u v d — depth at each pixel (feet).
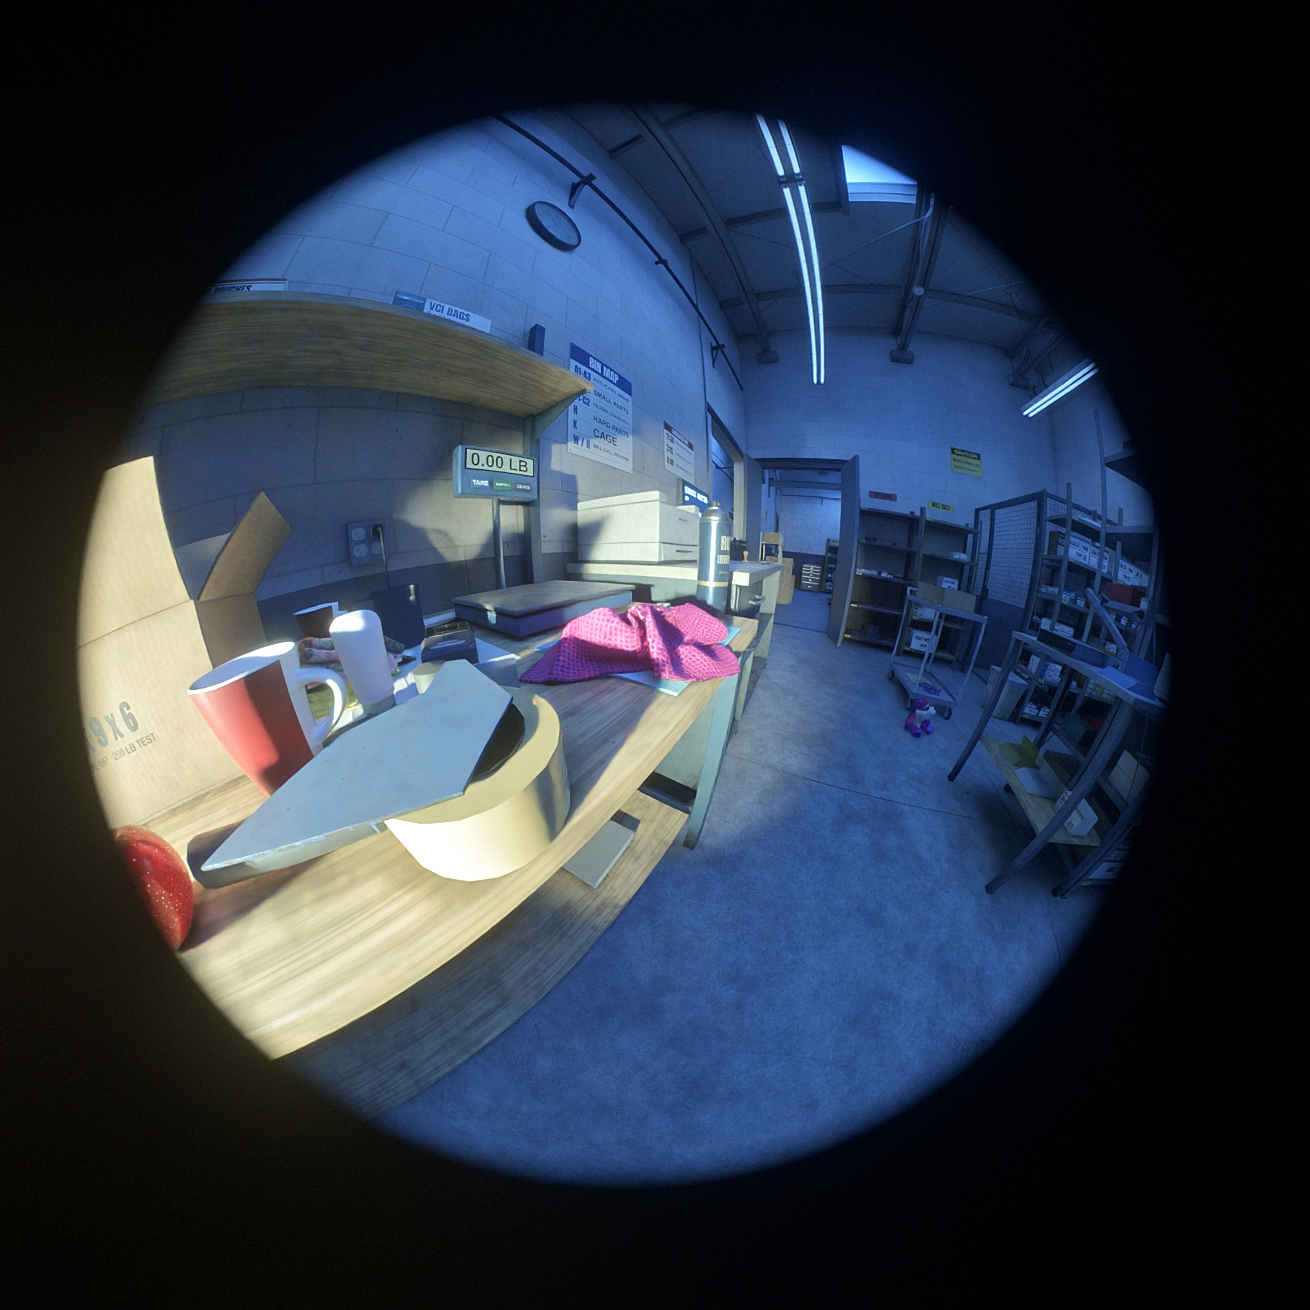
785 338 6.896
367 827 0.262
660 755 0.688
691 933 1.706
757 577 2.602
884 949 0.926
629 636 0.957
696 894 2.113
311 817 0.170
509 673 1.007
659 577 2.718
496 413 2.093
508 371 1.450
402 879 0.254
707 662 1.016
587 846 2.061
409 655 1.171
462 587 2.390
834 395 7.048
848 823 2.543
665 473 5.001
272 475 0.752
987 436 3.258
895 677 6.362
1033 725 2.372
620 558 3.083
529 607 1.351
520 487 2.065
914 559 7.470
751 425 9.844
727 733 2.053
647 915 1.929
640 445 4.148
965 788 2.175
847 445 7.703
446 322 0.780
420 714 0.420
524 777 0.328
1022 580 3.996
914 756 3.288
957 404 3.618
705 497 5.145
